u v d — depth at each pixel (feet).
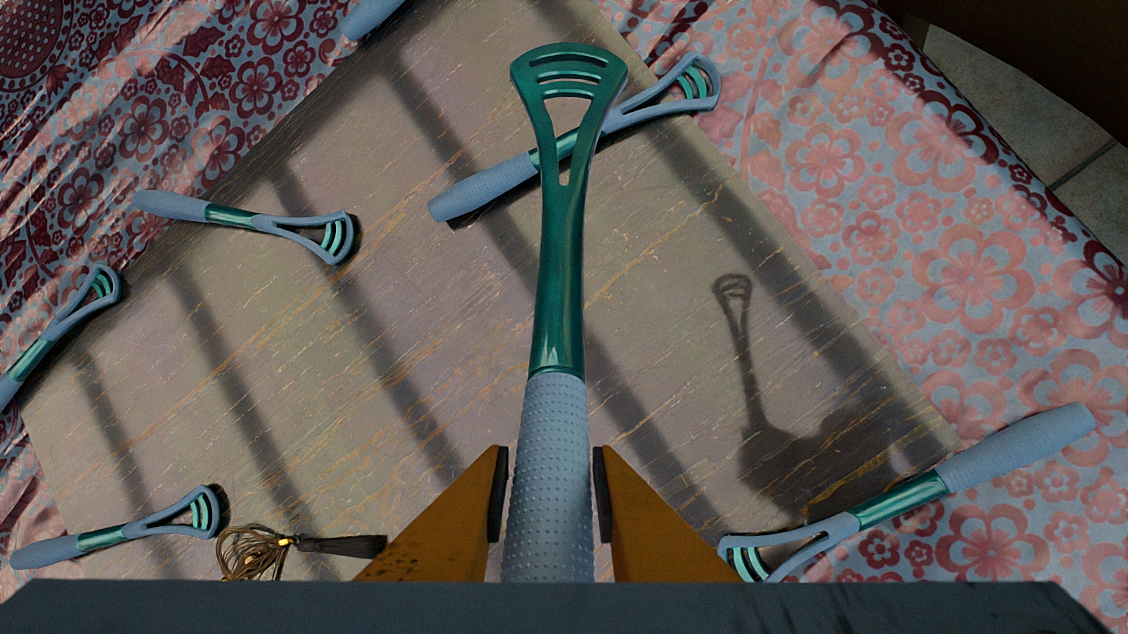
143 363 1.707
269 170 1.654
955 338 1.172
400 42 1.580
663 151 1.358
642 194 1.361
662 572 0.355
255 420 1.583
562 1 1.465
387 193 1.544
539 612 0.238
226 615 0.233
